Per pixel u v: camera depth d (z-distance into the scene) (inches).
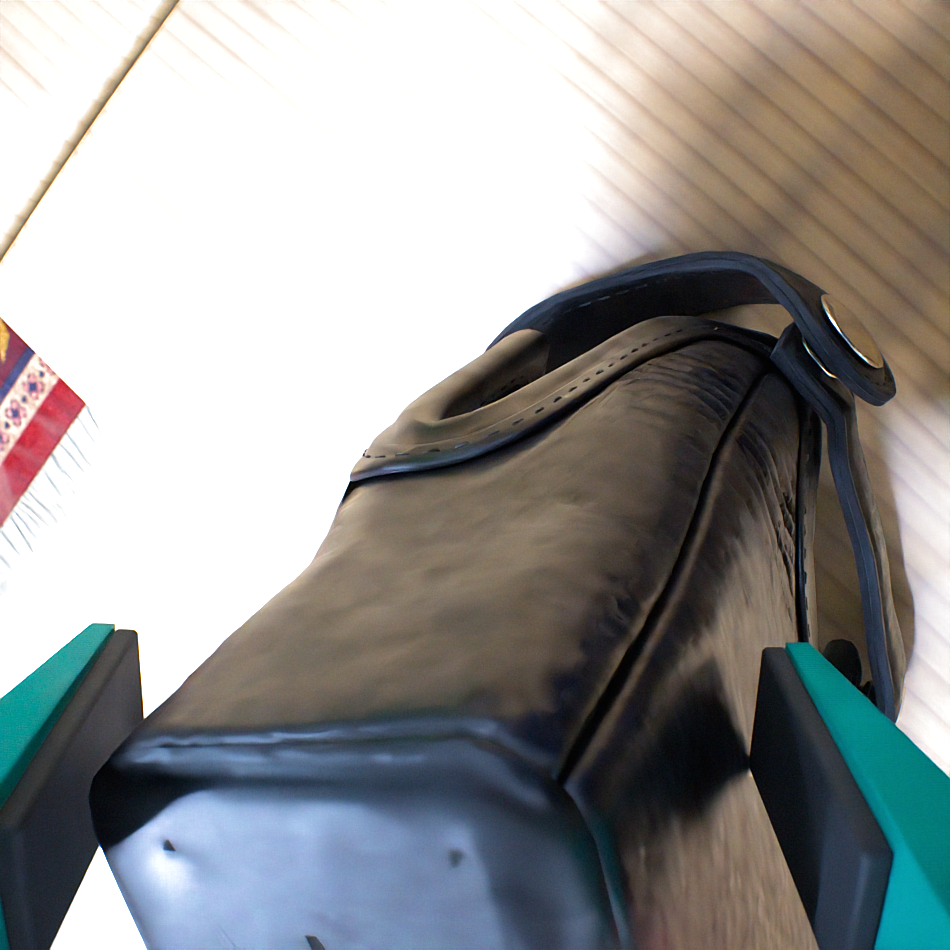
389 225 7.82
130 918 53.69
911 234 6.99
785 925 4.51
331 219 7.92
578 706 3.22
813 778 3.46
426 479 4.71
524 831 2.94
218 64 7.93
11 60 8.34
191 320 8.30
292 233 8.00
